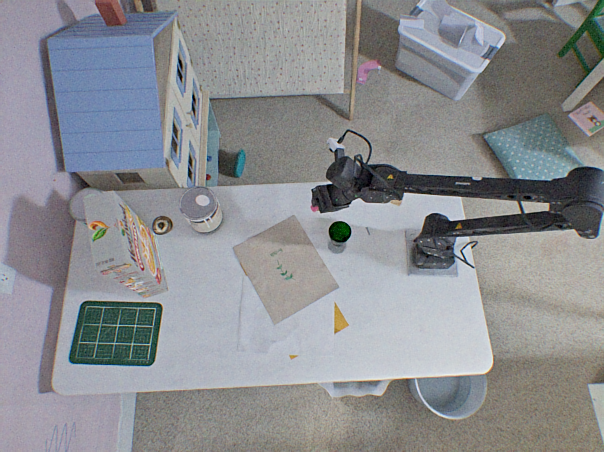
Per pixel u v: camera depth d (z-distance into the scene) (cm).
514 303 195.7
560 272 201.1
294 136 228.5
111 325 118.9
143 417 177.9
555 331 191.0
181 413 178.5
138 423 177.1
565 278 200.0
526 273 200.9
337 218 131.2
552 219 86.2
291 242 128.0
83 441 139.0
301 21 195.9
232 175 219.8
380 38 253.6
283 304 121.0
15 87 112.7
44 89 126.1
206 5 189.1
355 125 231.1
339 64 210.3
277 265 125.3
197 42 200.4
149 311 120.4
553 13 261.4
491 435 175.6
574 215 77.0
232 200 133.4
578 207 74.5
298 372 114.7
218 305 121.3
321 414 178.5
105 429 154.8
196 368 115.1
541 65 246.4
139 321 119.3
